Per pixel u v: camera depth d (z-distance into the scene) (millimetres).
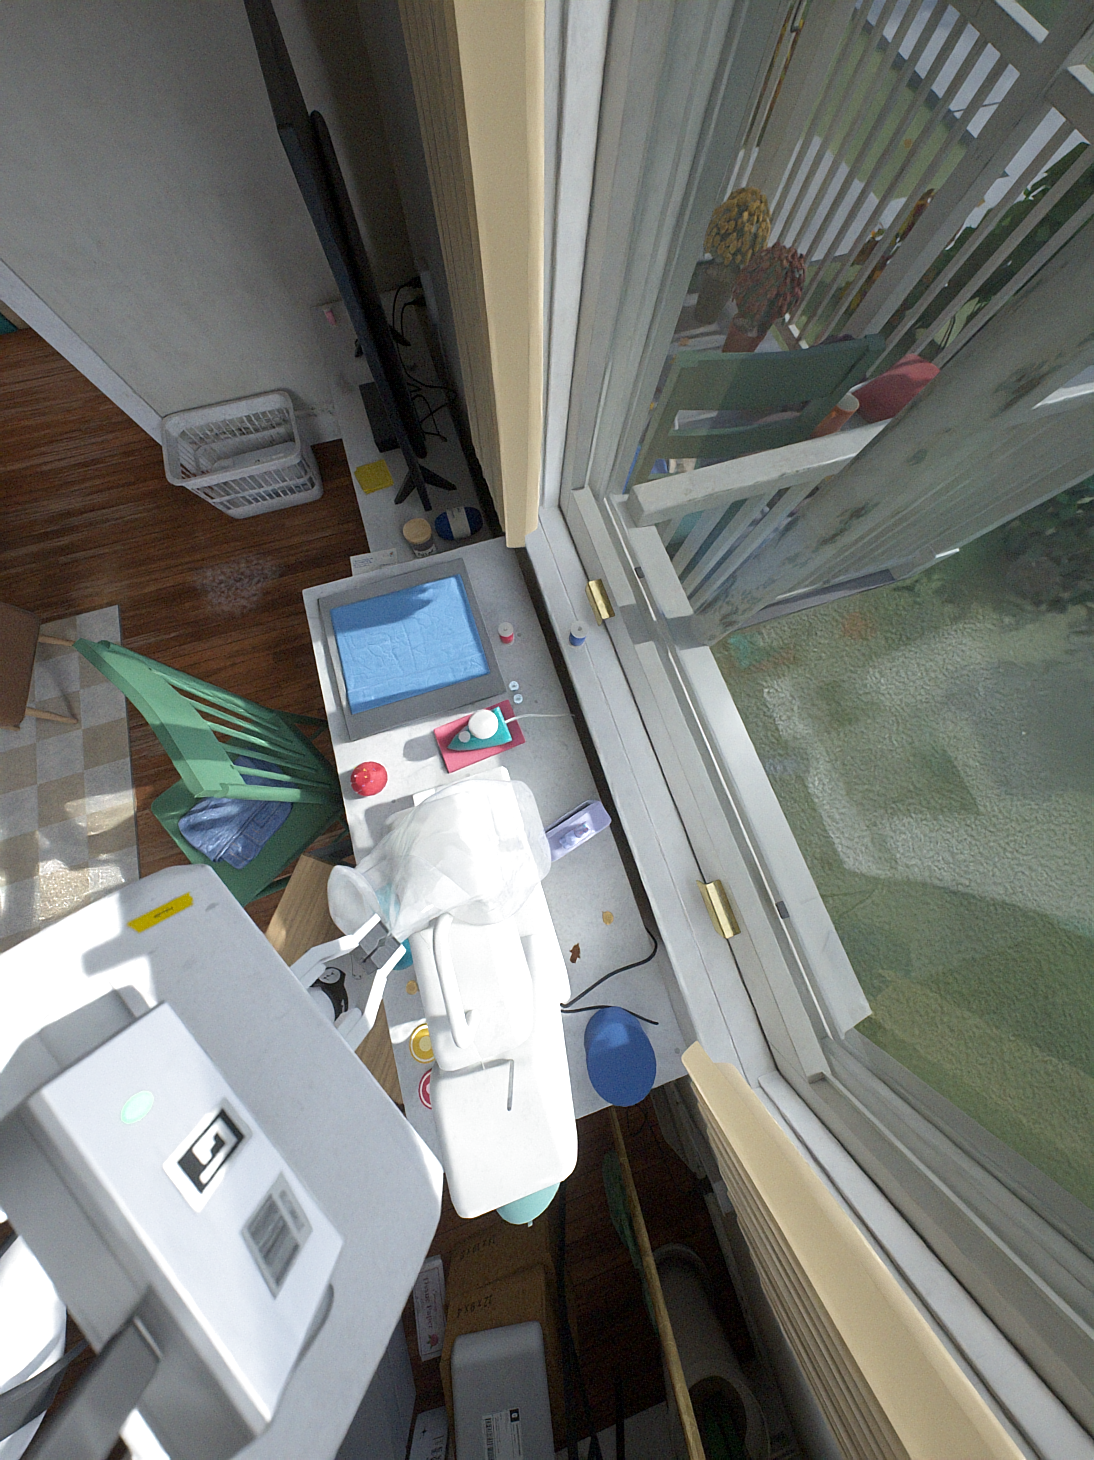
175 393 1353
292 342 1318
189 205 991
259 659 1432
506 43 170
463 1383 784
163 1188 71
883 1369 178
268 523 1567
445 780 603
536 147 216
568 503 565
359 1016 154
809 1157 353
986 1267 235
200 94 856
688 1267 1025
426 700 619
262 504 1532
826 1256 218
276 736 843
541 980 369
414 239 1057
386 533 990
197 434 1493
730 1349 876
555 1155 262
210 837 825
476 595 678
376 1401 887
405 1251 118
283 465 1389
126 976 115
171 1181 73
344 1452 867
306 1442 88
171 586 1496
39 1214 67
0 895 1232
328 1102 127
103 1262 65
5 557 1516
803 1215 238
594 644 553
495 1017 280
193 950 128
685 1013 650
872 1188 311
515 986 290
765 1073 436
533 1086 271
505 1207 270
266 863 846
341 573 1519
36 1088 69
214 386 1368
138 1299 65
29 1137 67
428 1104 505
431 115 257
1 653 1152
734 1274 943
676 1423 817
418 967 289
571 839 489
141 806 1306
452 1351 807
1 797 1301
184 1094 82
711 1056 439
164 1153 74
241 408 1427
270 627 1462
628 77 223
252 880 838
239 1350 66
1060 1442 193
